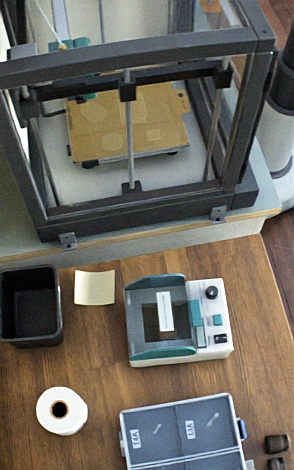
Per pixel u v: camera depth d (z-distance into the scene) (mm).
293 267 1870
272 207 955
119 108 908
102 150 865
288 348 831
